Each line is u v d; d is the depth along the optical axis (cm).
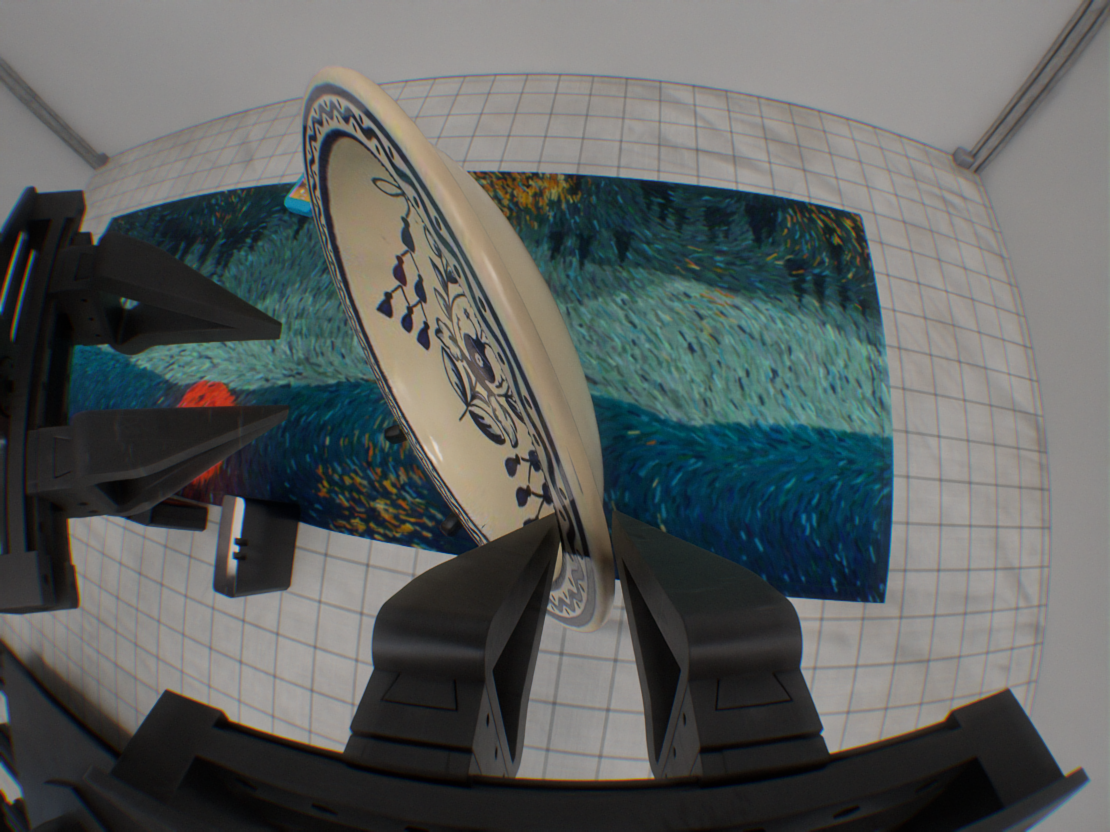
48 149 36.4
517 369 8.9
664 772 7.5
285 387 33.5
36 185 36.6
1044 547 26.3
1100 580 19.5
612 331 33.0
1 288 7.6
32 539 7.3
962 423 29.7
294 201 37.4
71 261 9.6
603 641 27.9
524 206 36.3
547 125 38.9
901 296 32.7
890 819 5.1
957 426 29.7
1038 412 29.3
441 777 5.1
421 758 5.3
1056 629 23.0
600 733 26.3
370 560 29.9
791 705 5.7
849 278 33.2
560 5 32.6
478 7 33.2
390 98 8.1
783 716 5.5
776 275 33.5
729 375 31.7
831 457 29.8
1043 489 27.6
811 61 33.0
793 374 31.4
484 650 6.5
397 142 8.1
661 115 38.6
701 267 34.0
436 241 9.6
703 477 30.1
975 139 33.4
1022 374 30.3
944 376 30.8
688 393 31.5
